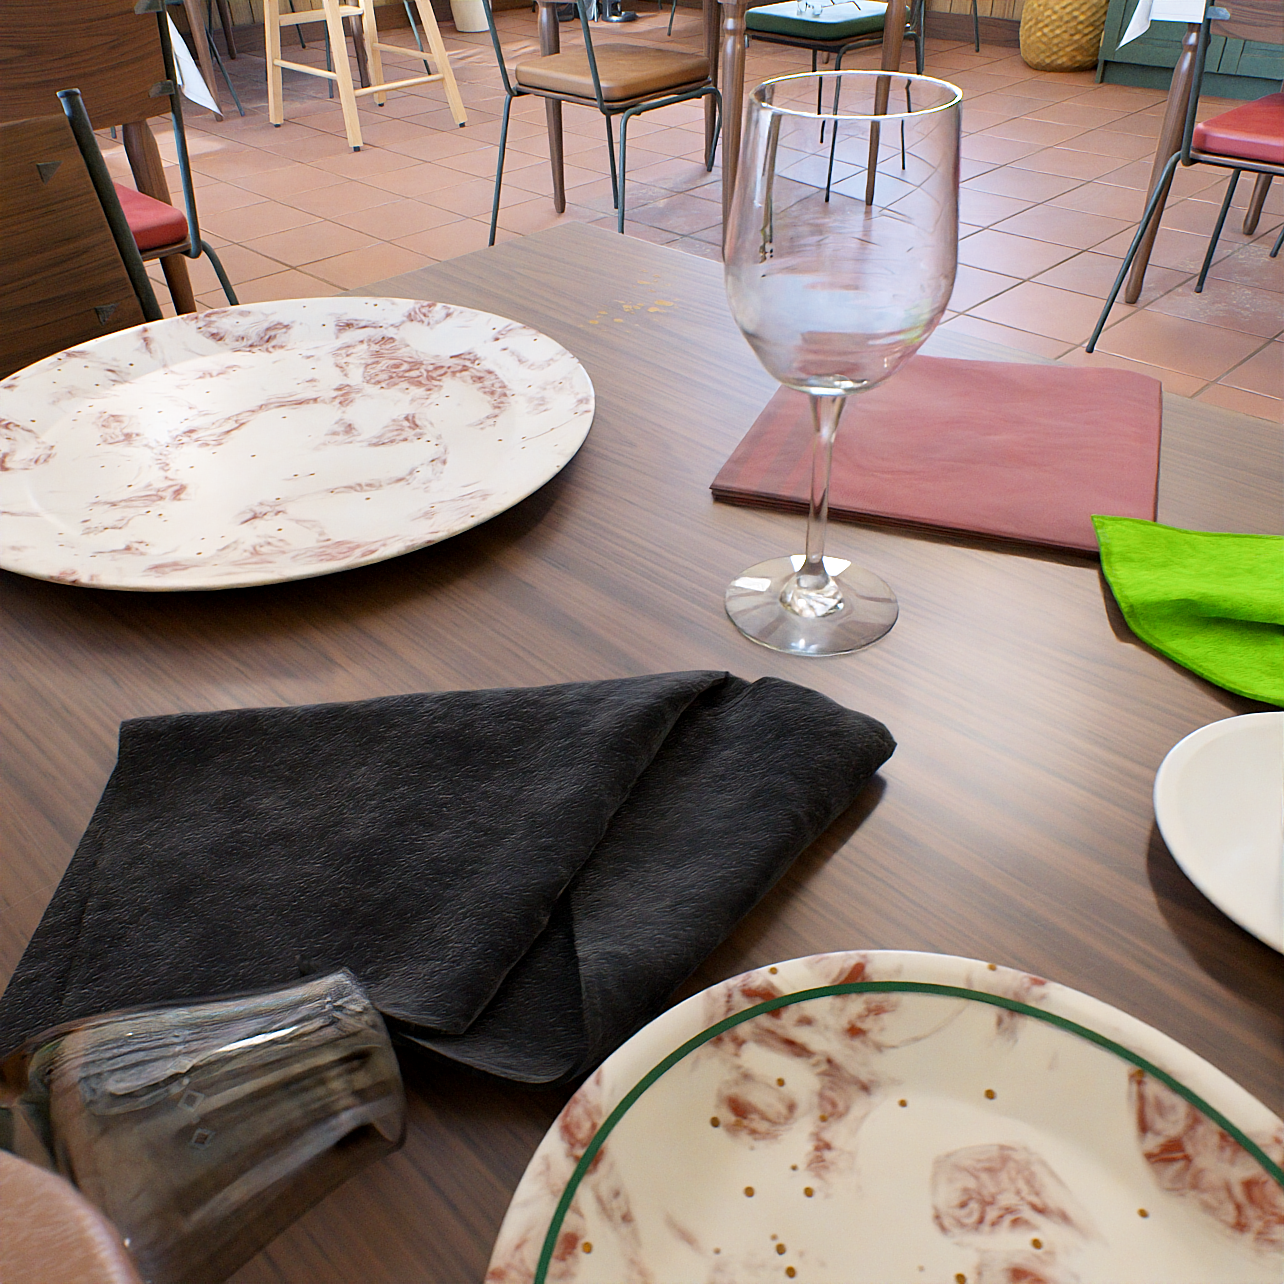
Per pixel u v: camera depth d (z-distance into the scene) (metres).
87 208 0.967
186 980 0.327
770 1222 0.268
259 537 0.517
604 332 0.722
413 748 0.394
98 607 0.486
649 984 0.311
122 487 0.556
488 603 0.483
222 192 3.670
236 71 5.198
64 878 0.362
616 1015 0.301
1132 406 0.609
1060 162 3.775
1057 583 0.488
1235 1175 0.268
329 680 0.443
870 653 0.451
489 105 4.608
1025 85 4.694
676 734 0.404
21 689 0.442
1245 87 4.347
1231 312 2.709
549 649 0.457
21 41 1.563
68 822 0.385
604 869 0.354
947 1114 0.288
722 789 0.376
